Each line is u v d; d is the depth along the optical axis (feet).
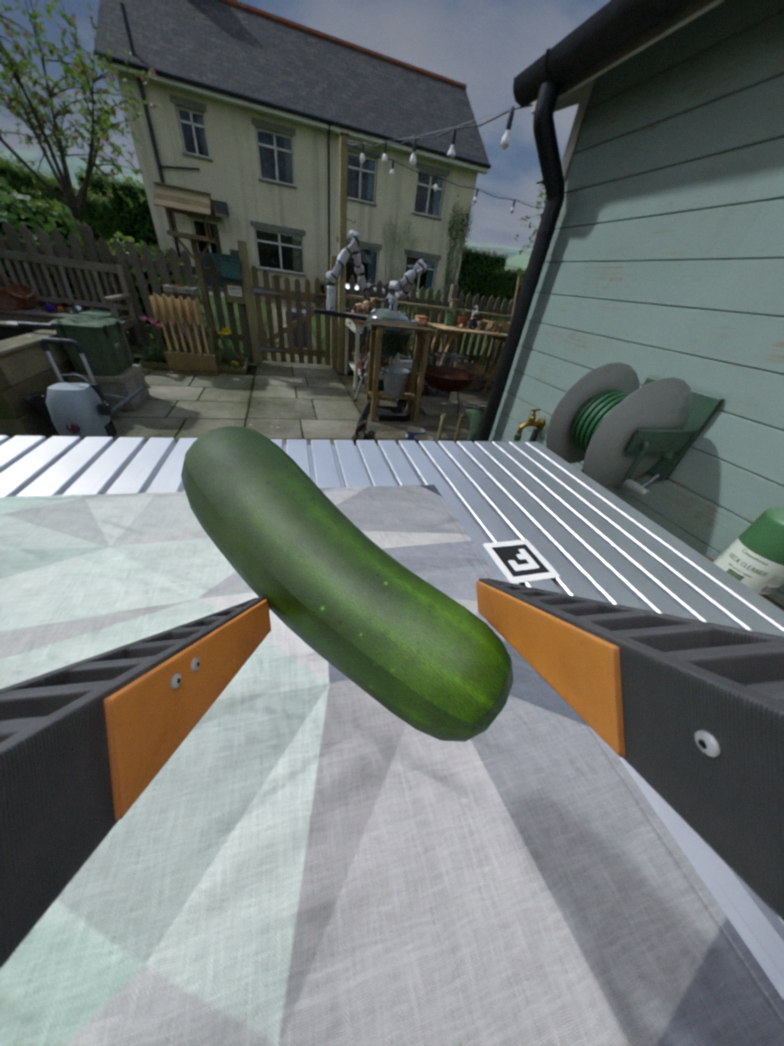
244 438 0.408
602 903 0.606
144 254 11.390
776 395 2.651
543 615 0.229
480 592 0.366
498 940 0.557
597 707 0.178
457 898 0.589
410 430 7.039
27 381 6.683
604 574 1.371
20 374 6.526
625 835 0.688
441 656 0.281
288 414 9.756
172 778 0.675
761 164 2.645
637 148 3.508
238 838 0.616
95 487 1.437
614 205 3.781
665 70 3.237
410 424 10.346
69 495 1.366
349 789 0.694
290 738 0.755
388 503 1.606
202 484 0.377
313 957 0.521
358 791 0.693
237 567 0.377
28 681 0.168
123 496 1.403
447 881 0.604
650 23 2.748
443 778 0.729
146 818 0.624
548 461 2.293
